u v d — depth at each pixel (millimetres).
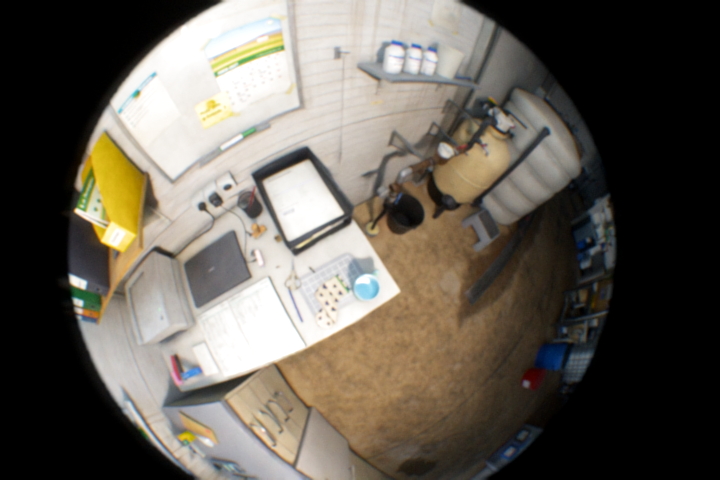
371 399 1174
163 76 114
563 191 2111
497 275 1476
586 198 1972
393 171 1377
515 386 1054
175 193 491
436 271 1483
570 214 1904
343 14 193
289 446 513
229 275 676
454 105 755
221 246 709
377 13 194
